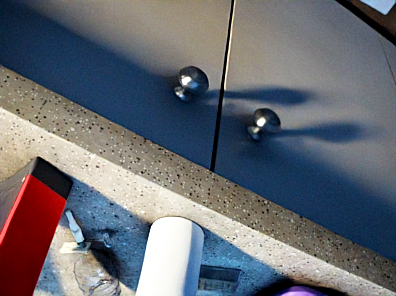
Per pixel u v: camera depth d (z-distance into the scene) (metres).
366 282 0.406
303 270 0.400
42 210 0.311
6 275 0.268
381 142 0.683
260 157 0.493
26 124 0.310
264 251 0.384
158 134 0.431
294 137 0.553
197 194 0.355
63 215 0.382
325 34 0.822
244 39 0.634
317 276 0.405
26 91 0.323
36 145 0.324
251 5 0.718
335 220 0.501
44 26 0.433
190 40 0.557
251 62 0.605
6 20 0.410
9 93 0.313
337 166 0.569
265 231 0.371
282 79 0.624
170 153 0.365
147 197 0.350
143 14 0.537
